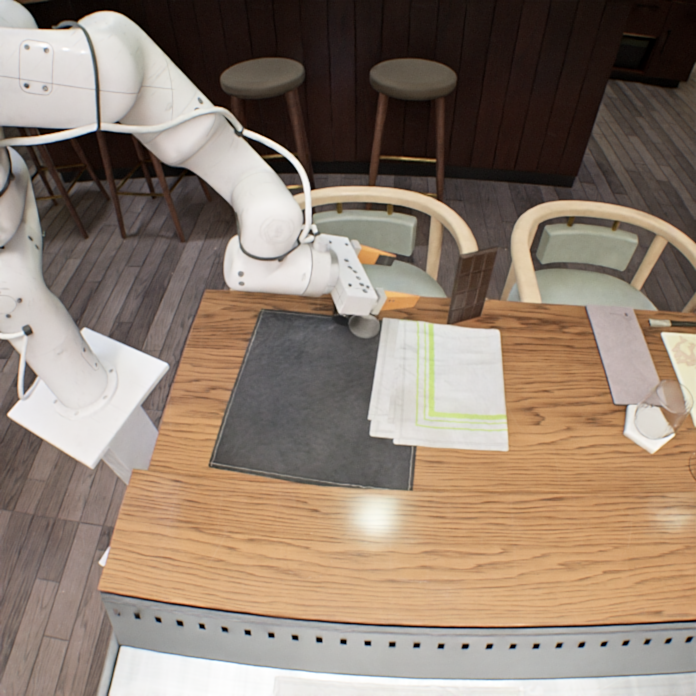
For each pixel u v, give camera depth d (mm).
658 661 561
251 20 1930
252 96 1709
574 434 754
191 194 2511
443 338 875
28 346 619
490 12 1843
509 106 2177
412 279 1421
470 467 726
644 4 3077
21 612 1232
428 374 824
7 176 477
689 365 820
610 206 1291
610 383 807
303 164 1986
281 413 784
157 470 725
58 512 1433
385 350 858
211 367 848
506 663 569
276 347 868
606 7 1765
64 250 2260
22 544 1360
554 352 859
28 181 578
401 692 578
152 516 633
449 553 602
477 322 904
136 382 797
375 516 636
